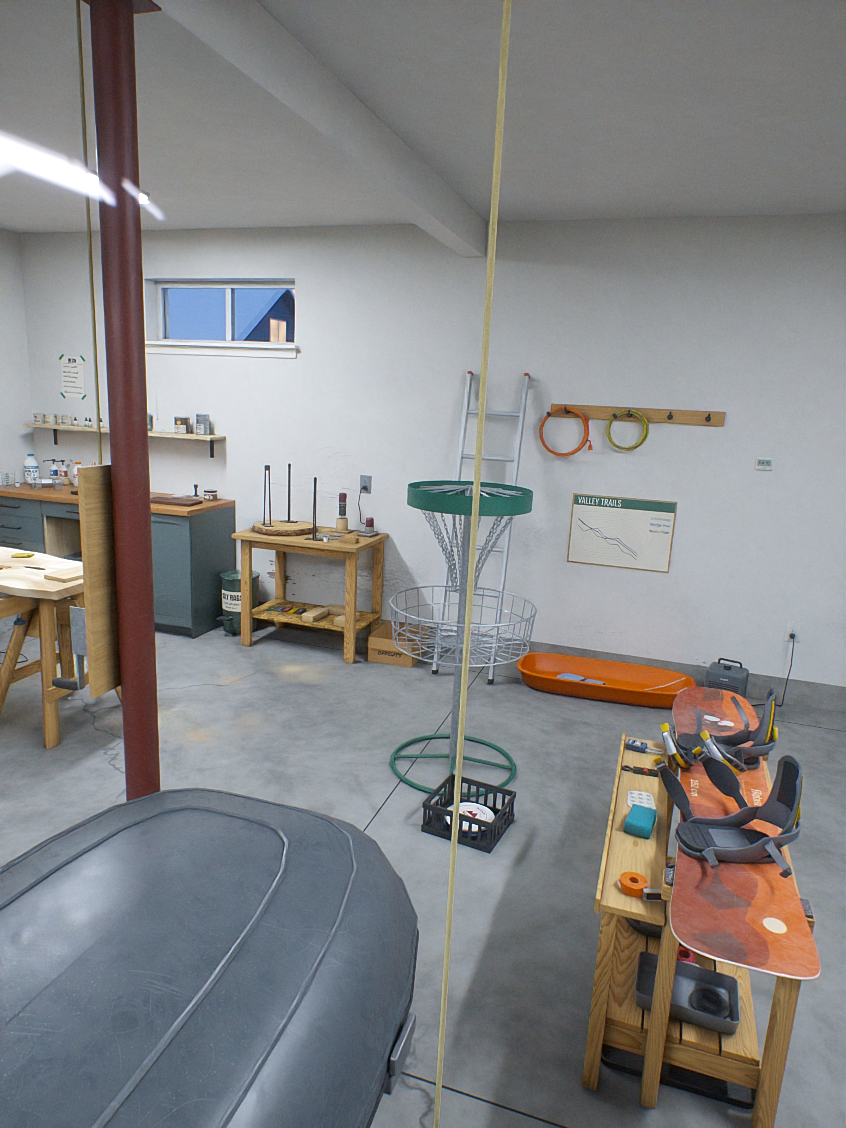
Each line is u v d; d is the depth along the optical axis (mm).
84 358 5645
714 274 4194
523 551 4859
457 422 4829
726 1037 1906
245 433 5336
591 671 4761
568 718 4171
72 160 3643
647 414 4436
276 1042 928
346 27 2170
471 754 3702
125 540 1872
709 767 2092
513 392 4678
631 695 4331
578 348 4503
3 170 3883
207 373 5338
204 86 2653
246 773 3421
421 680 4620
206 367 5331
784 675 4498
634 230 4279
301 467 5248
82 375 5678
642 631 4717
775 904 1683
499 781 3456
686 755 2363
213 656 4860
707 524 4468
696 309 4258
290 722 3960
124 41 1640
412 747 3746
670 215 4165
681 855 1846
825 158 3103
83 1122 786
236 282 5262
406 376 4877
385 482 5070
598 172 3440
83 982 956
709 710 2730
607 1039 1962
